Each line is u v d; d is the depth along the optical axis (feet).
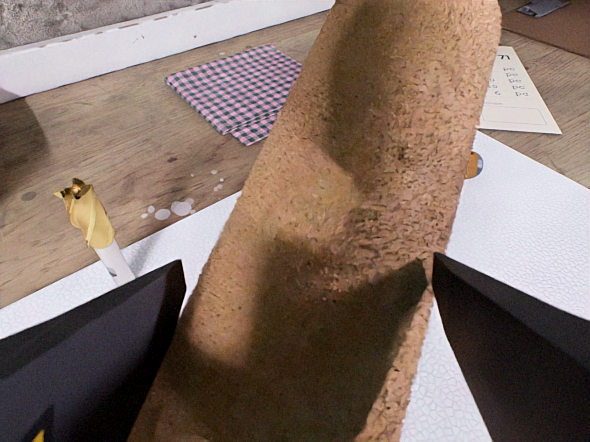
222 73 1.618
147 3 1.657
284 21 2.008
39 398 0.210
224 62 1.661
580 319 0.222
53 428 0.220
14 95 1.497
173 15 1.671
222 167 1.231
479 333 0.270
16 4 1.421
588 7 2.103
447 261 0.327
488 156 1.246
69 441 0.232
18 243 1.024
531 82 1.574
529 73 1.636
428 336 0.831
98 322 0.252
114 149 1.297
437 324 0.850
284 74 1.613
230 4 1.789
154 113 1.444
